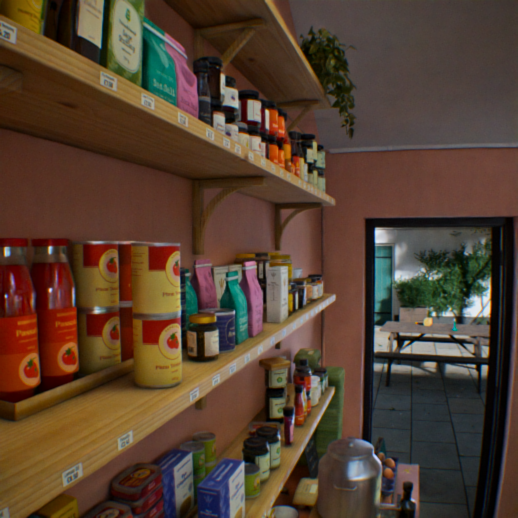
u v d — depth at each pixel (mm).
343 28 2194
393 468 1815
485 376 6599
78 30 470
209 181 1159
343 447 1293
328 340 2918
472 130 2534
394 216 2769
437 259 10551
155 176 1007
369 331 2983
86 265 702
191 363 823
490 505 2750
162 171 1035
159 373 673
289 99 1786
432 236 10637
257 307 1084
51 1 482
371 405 3023
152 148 780
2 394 542
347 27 2185
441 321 10617
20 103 497
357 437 2875
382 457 1890
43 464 415
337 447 1298
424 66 2272
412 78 2347
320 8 2128
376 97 2495
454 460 3981
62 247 730
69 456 437
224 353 901
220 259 1358
